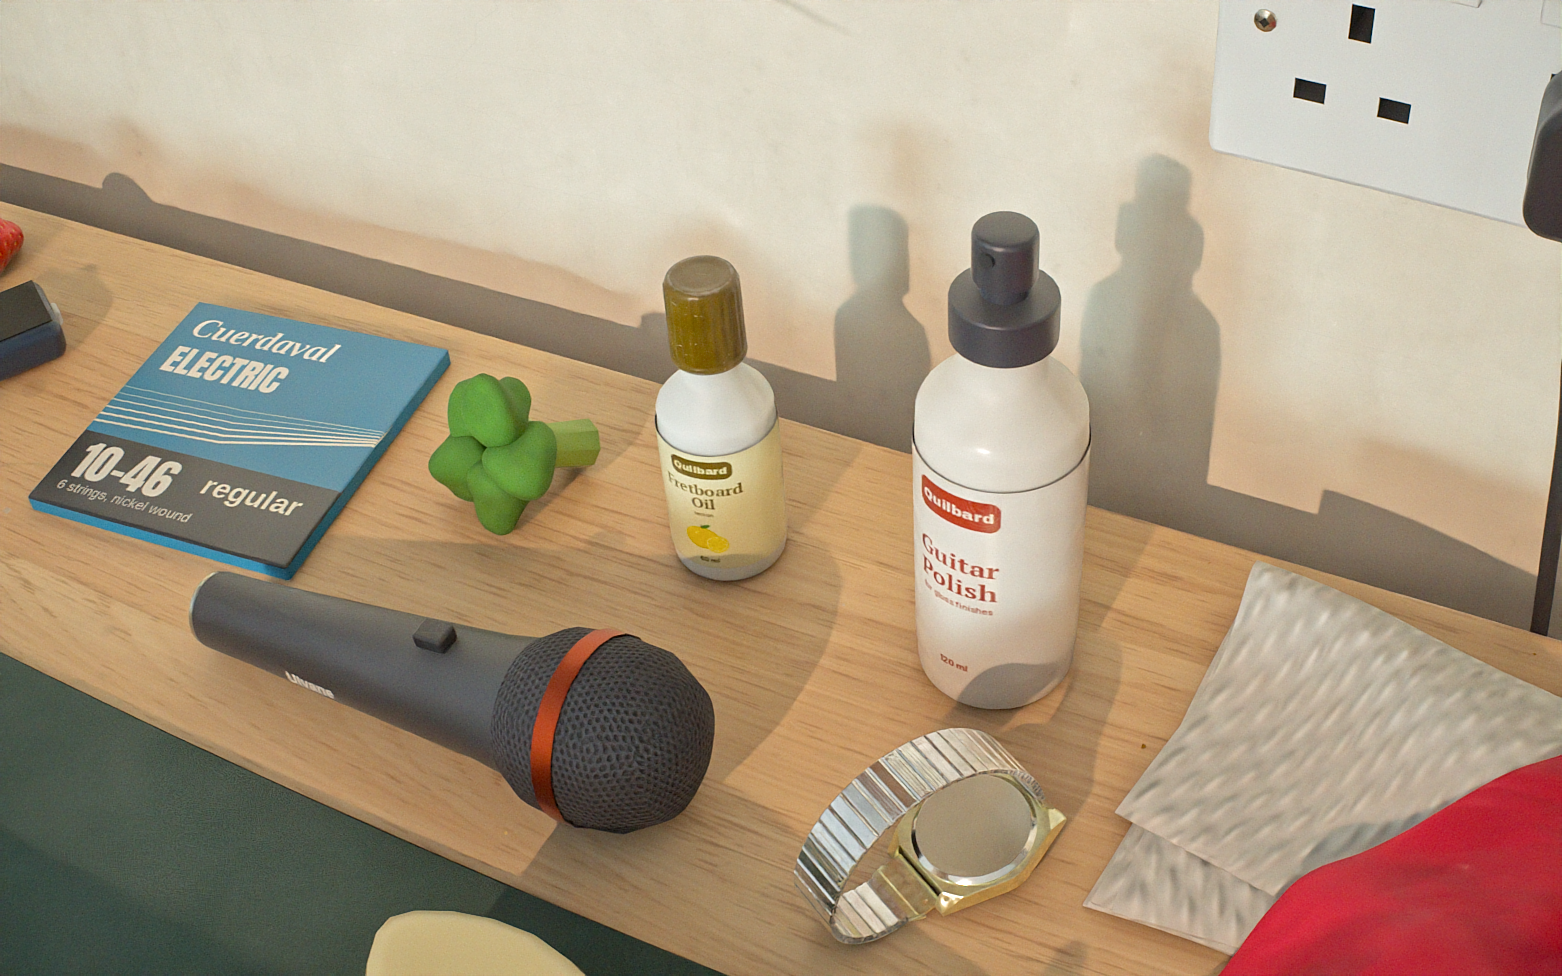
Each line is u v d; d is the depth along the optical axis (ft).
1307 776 1.524
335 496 1.862
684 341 1.597
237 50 2.210
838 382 2.116
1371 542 1.903
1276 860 1.471
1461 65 1.370
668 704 1.470
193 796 1.594
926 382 1.486
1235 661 1.611
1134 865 1.487
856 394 2.115
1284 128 1.486
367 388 1.988
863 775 1.398
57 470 1.918
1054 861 1.513
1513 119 1.378
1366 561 1.923
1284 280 1.742
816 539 1.811
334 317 2.127
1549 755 1.453
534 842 1.556
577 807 1.473
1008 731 1.619
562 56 1.977
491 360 2.048
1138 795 1.532
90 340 2.128
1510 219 1.437
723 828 1.558
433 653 1.560
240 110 2.283
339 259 2.389
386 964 1.290
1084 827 1.537
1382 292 1.697
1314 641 1.582
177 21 2.226
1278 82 1.460
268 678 1.710
